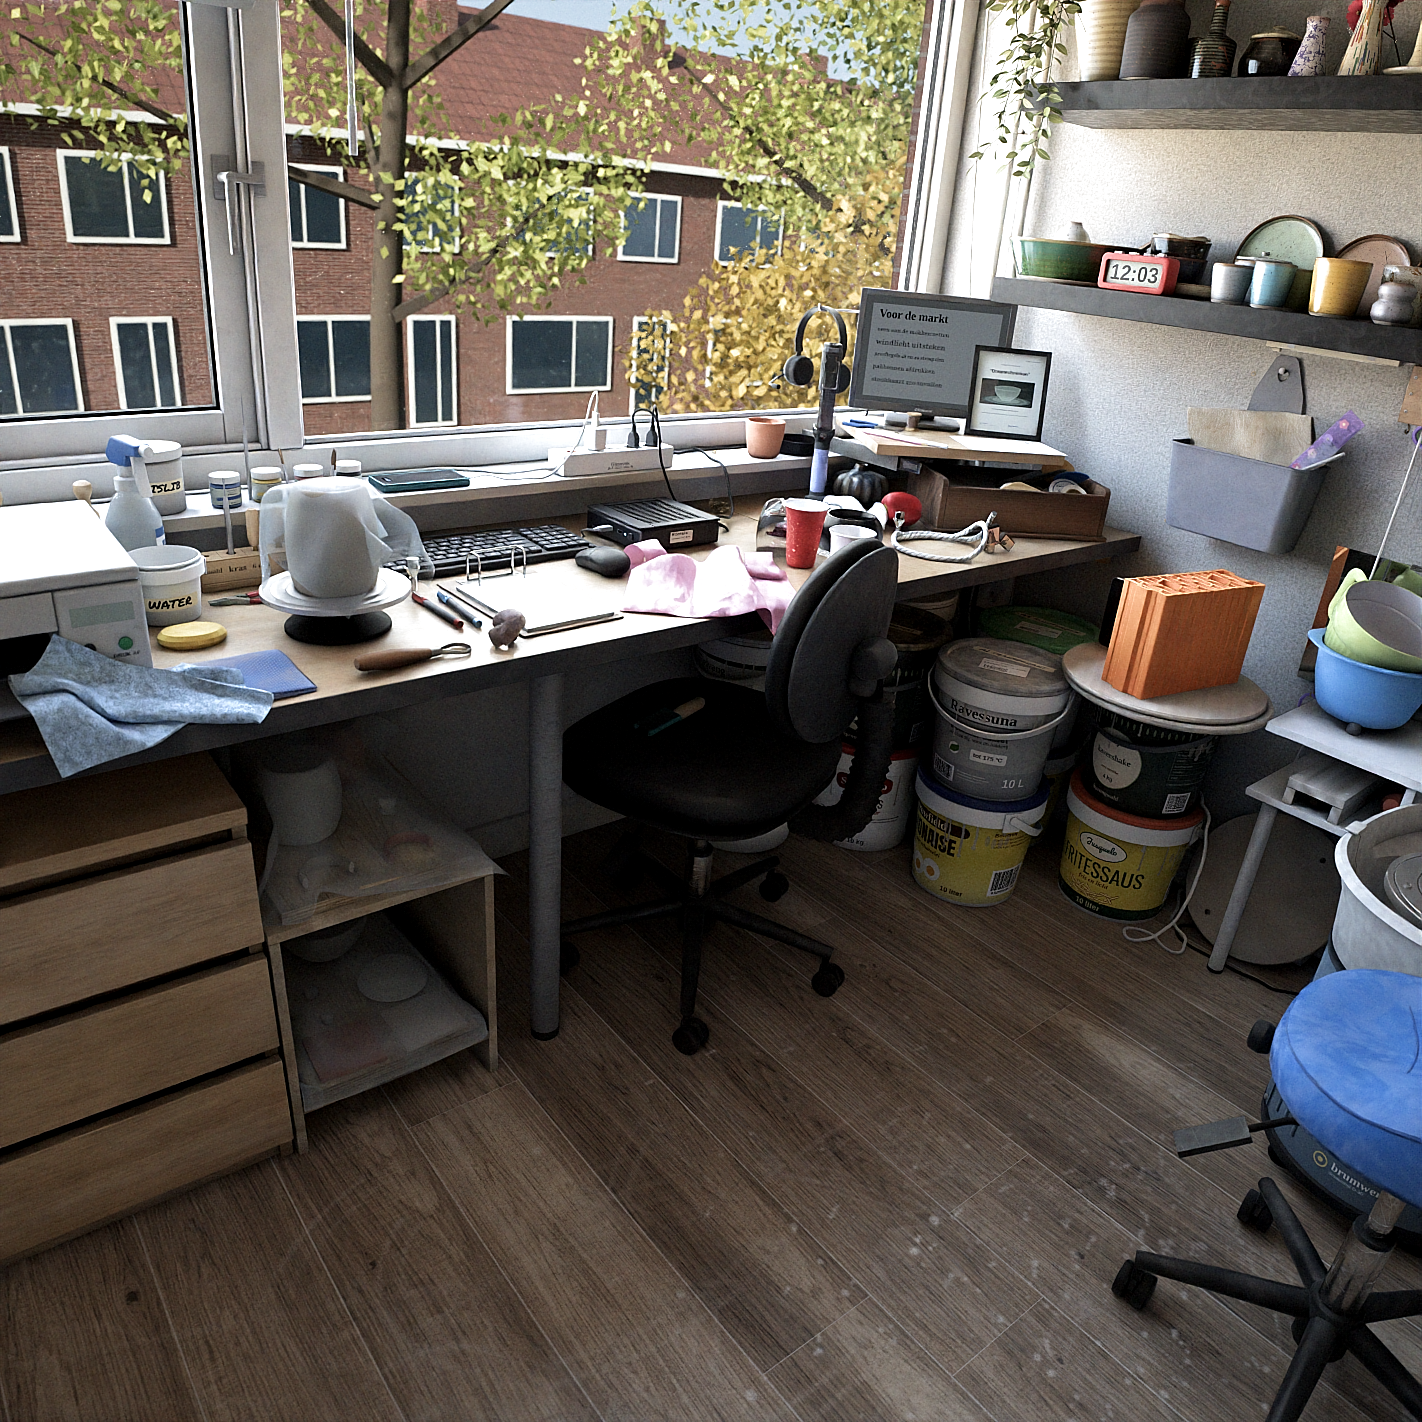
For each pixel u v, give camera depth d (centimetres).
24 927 114.2
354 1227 141.7
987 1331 134.3
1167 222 209.8
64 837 117.2
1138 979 204.9
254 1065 141.4
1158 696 194.4
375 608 136.8
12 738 109.2
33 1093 121.7
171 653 132.7
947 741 213.9
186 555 145.2
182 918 125.9
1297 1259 133.9
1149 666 189.5
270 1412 117.6
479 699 211.9
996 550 207.9
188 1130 137.3
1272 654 211.9
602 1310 133.6
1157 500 224.8
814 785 176.2
